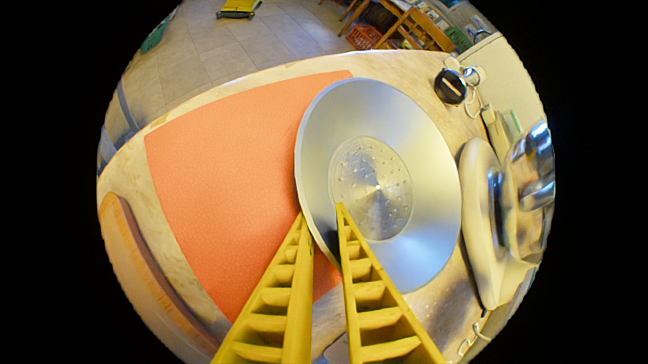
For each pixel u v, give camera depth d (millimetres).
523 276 166
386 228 153
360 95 143
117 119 633
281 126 144
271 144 137
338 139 149
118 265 52
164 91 859
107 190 70
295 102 154
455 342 181
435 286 179
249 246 114
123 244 62
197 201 106
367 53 229
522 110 356
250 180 125
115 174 79
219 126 123
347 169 150
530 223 122
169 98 873
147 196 93
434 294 176
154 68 822
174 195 100
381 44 1167
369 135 169
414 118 166
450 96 289
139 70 738
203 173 112
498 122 348
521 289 69
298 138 101
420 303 164
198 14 1053
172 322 64
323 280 128
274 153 136
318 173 123
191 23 1008
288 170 138
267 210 125
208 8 1115
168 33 882
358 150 160
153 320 55
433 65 337
